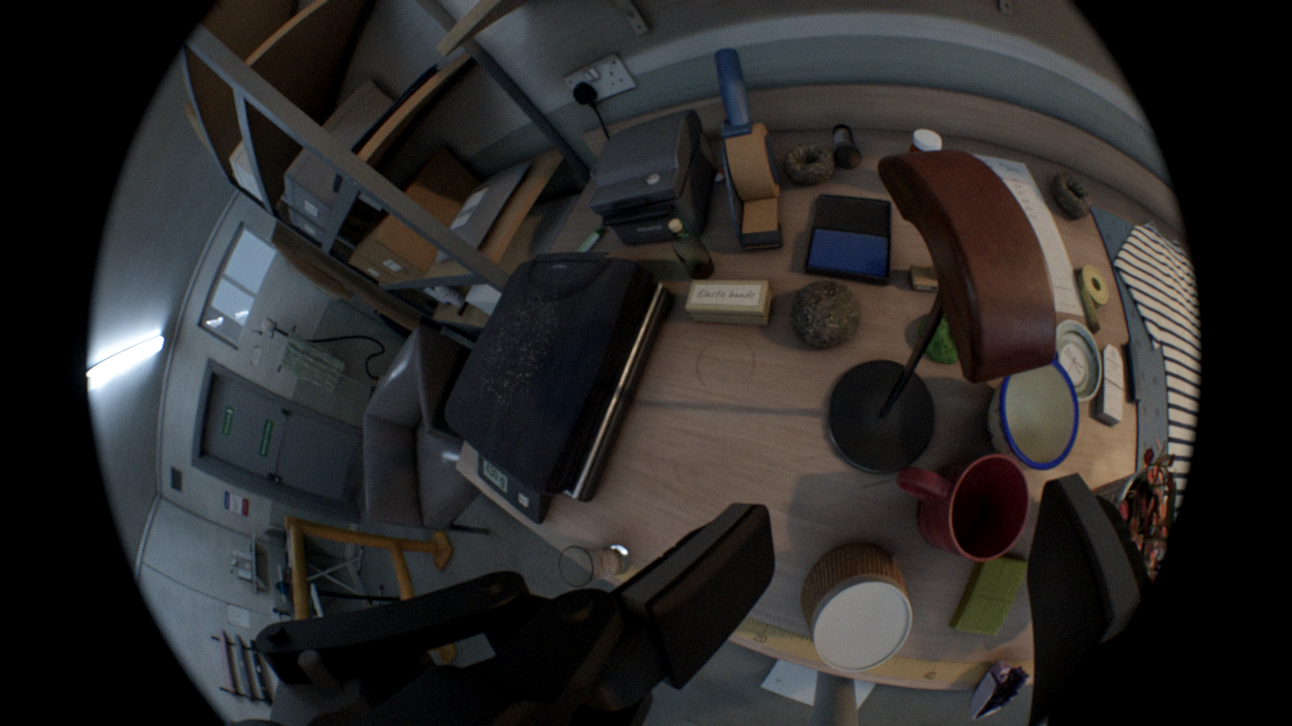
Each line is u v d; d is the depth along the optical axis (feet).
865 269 1.129
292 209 2.220
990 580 0.494
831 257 1.222
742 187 1.341
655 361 1.493
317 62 1.095
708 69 1.539
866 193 1.288
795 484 1.021
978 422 0.756
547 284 1.565
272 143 1.358
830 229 1.277
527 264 1.758
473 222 2.316
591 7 1.271
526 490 1.401
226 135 1.041
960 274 0.228
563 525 1.374
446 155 2.792
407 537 6.574
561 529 1.370
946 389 0.861
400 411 4.739
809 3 0.910
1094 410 0.428
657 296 1.449
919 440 0.843
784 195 1.515
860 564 0.646
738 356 1.313
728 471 1.152
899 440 0.880
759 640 0.832
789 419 1.120
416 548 5.189
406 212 1.603
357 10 0.944
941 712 1.181
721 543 0.174
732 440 1.192
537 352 1.396
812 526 0.934
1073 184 0.523
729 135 1.245
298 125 0.858
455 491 4.194
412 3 1.127
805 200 1.443
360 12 1.008
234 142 1.307
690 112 1.484
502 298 1.759
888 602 0.489
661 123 1.491
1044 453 0.500
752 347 1.299
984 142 0.981
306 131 0.917
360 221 4.246
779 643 0.797
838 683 1.678
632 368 1.402
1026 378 0.617
